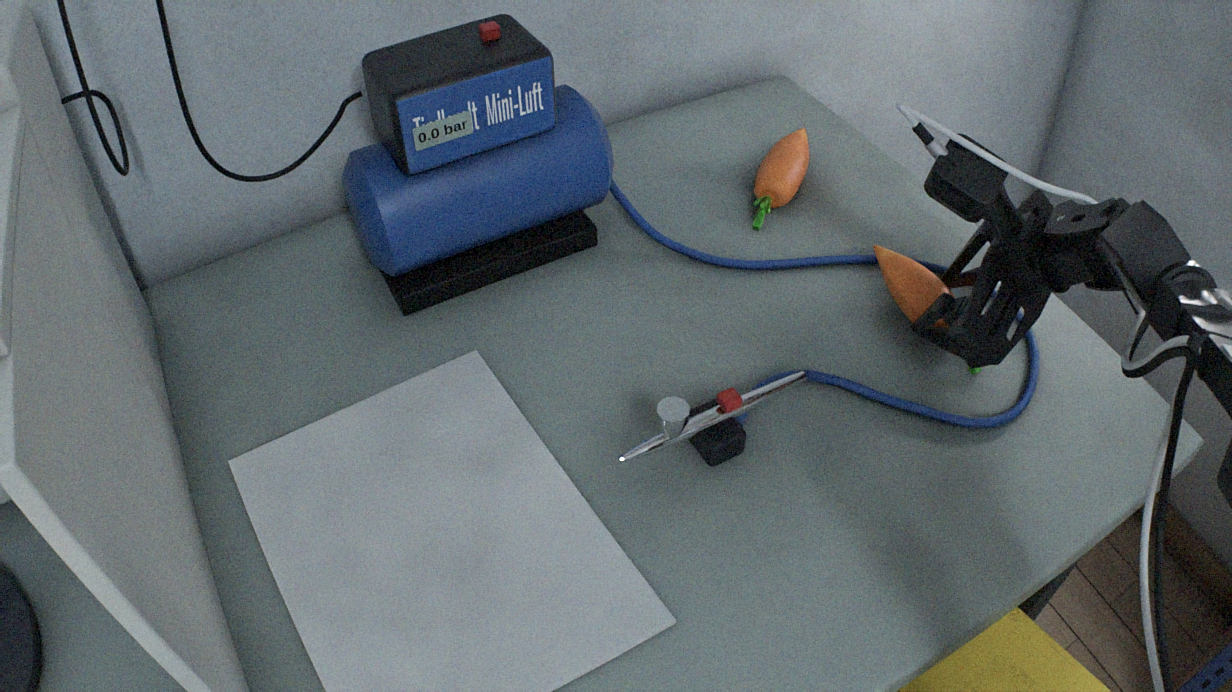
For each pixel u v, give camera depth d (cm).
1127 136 124.2
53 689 50.3
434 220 69.3
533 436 65.2
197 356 72.1
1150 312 42.7
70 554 31.2
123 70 65.2
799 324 72.8
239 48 69.8
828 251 79.0
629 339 72.2
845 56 105.2
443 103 63.6
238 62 70.6
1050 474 61.4
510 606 55.8
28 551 58.1
